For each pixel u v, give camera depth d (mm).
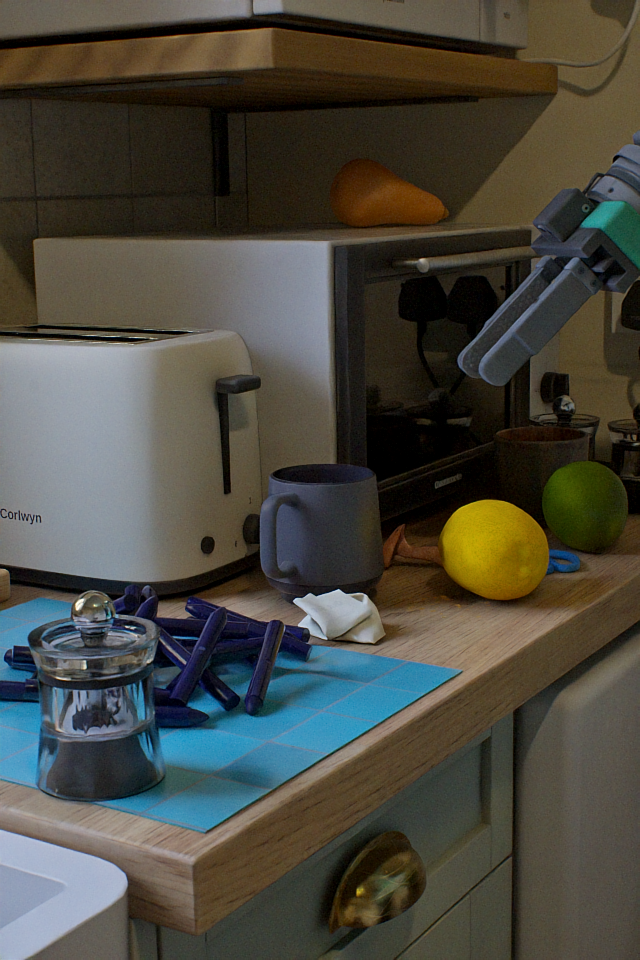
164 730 857
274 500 1057
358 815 823
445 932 1027
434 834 1016
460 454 1398
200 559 1133
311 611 1015
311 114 1738
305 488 1072
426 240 1295
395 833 945
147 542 1109
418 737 876
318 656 984
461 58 1382
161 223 1669
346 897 892
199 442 1122
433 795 1010
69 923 658
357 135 1711
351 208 1455
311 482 1146
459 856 1035
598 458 1625
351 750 824
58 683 755
